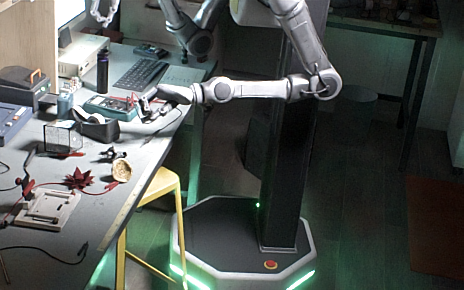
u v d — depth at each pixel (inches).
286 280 101.02
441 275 120.48
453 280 120.12
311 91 87.42
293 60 91.69
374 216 135.17
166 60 109.66
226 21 165.26
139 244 120.30
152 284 111.60
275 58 171.43
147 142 85.65
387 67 167.07
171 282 99.51
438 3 159.19
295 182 99.48
